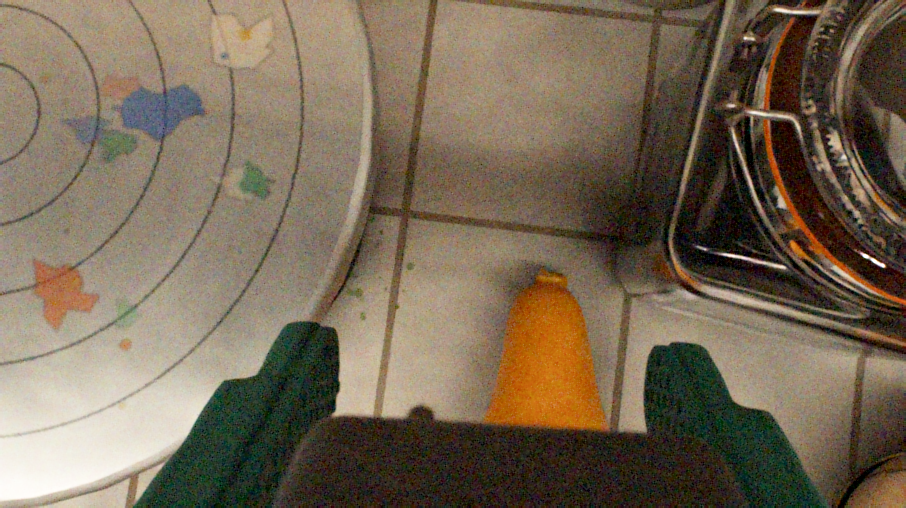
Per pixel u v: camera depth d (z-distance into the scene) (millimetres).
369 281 308
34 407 184
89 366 184
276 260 185
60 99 191
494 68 315
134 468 182
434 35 317
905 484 251
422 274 308
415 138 313
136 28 192
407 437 51
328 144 188
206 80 190
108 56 192
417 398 303
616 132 311
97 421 183
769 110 167
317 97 189
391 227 310
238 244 186
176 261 186
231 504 94
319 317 192
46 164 190
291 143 188
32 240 188
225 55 191
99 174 189
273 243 186
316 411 134
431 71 316
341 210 186
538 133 312
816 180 163
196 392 183
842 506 286
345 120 188
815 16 167
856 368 299
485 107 314
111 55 192
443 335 305
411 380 304
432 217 310
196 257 186
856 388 298
